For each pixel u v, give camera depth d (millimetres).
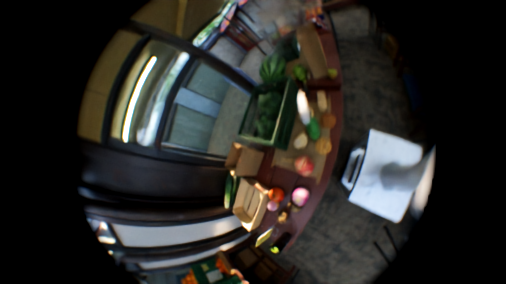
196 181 581
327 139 356
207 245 609
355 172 534
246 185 631
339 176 786
